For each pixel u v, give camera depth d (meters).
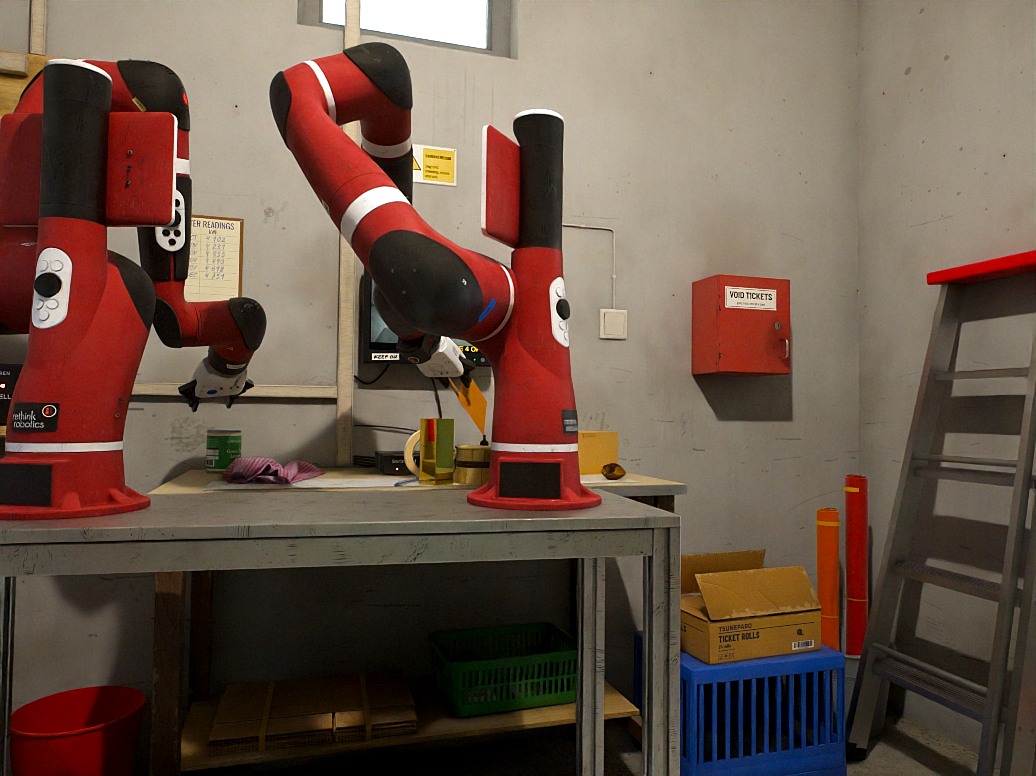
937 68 2.094
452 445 1.447
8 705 1.107
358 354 1.891
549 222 1.107
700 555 1.965
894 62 2.247
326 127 1.048
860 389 2.354
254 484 1.406
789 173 2.306
